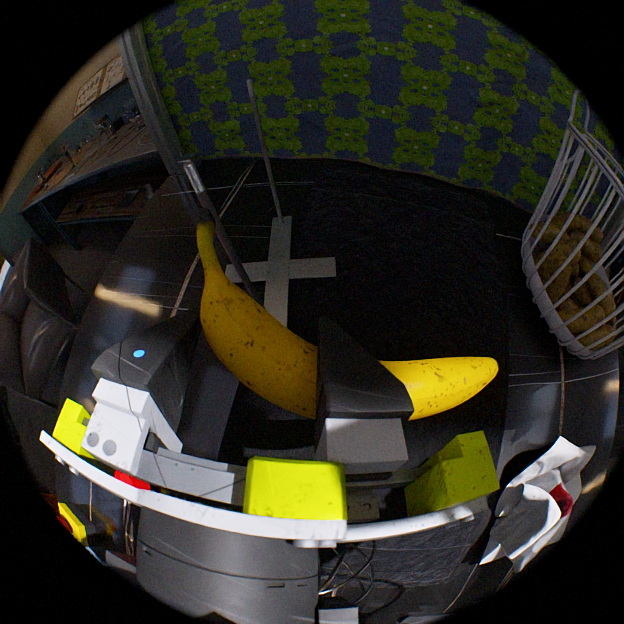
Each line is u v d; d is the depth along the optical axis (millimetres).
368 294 328
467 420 250
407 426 256
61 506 130
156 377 73
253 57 277
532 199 369
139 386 66
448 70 233
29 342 708
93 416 57
